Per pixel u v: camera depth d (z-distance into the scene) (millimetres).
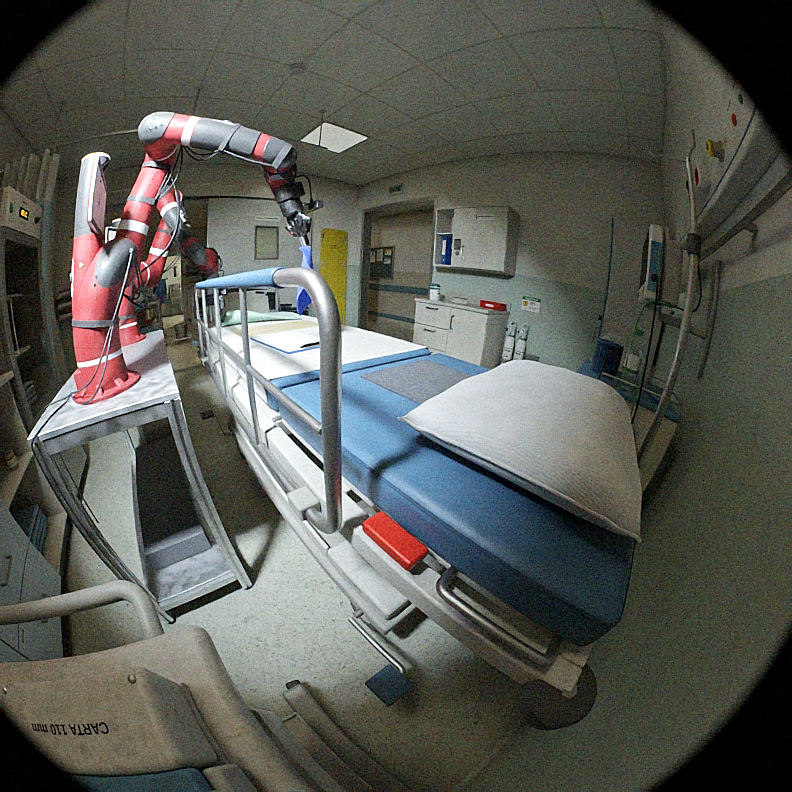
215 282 587
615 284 1332
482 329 2310
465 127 1611
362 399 559
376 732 391
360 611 622
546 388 368
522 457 279
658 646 162
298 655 629
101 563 696
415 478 344
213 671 104
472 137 1766
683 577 227
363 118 1655
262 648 628
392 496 344
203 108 1107
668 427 522
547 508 283
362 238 3911
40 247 596
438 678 563
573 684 127
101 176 273
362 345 979
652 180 957
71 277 336
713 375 385
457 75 919
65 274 1538
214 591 793
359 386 622
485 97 1098
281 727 181
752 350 177
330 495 322
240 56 650
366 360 811
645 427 592
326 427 282
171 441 1276
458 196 2546
